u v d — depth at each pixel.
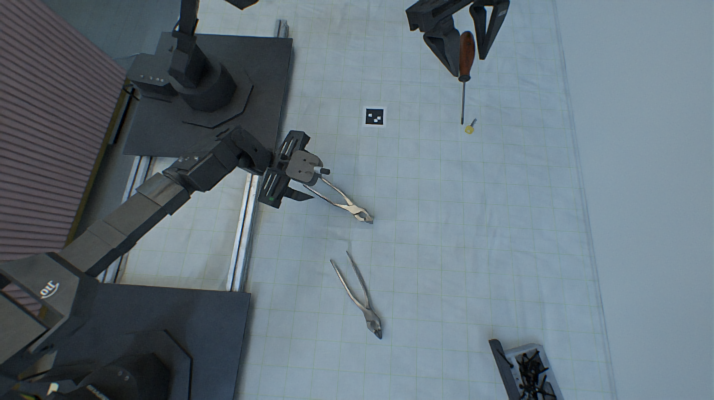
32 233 1.215
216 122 0.717
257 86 0.756
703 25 0.471
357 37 0.842
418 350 0.612
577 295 0.641
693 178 0.471
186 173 0.354
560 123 0.760
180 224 0.691
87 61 1.385
